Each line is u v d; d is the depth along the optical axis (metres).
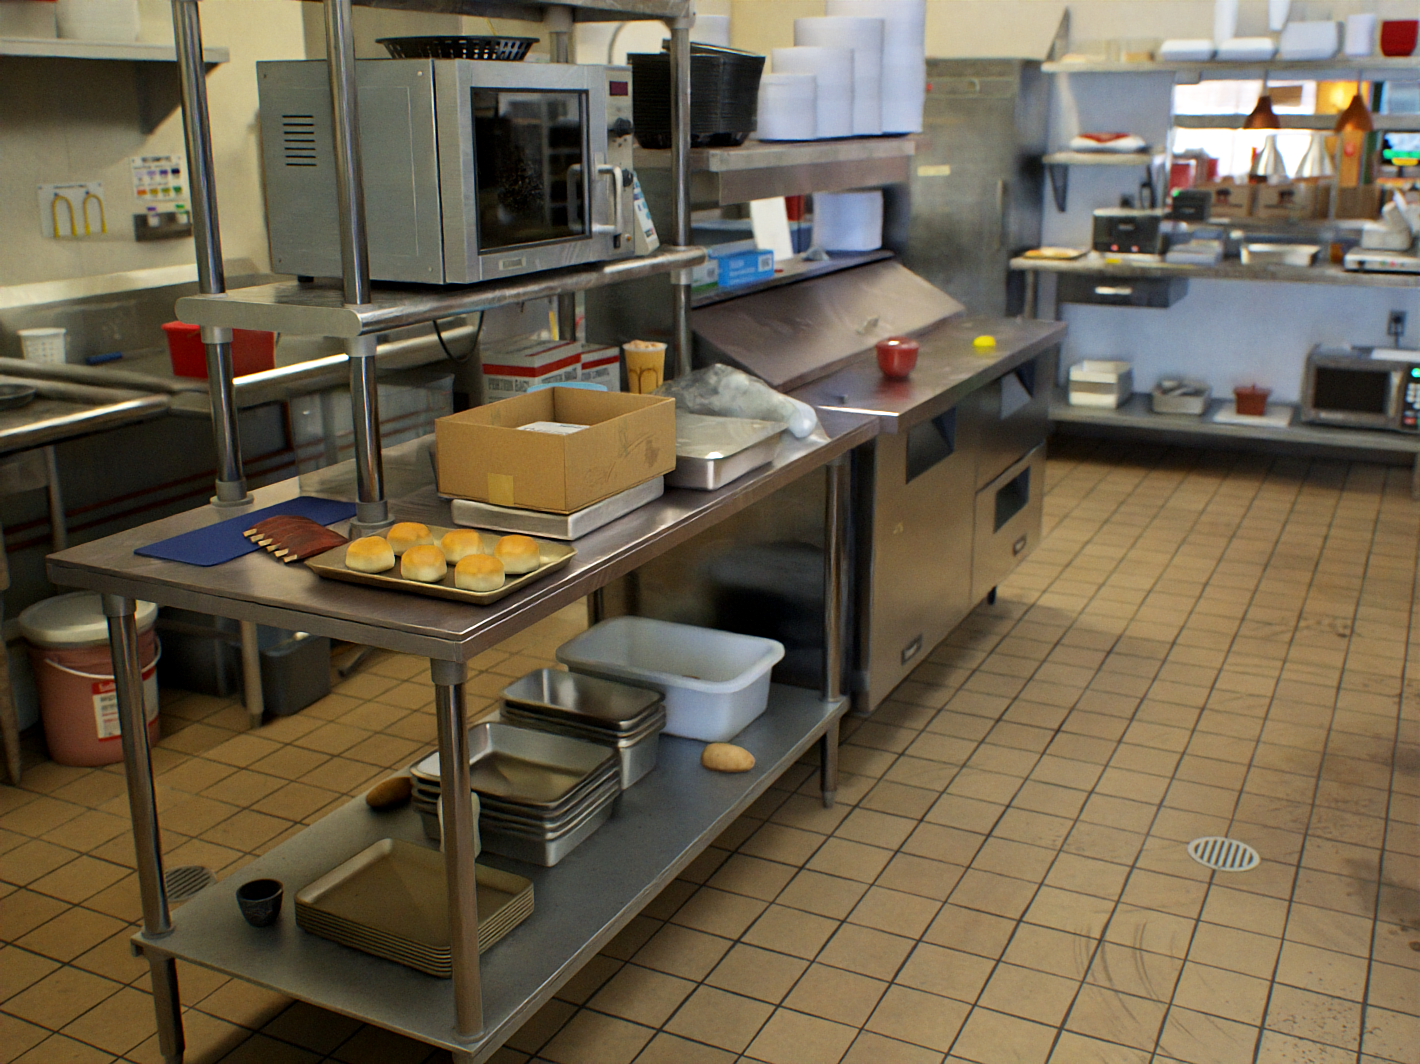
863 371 3.689
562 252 2.598
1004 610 4.718
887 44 4.312
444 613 1.926
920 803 3.410
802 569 3.373
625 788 2.875
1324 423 6.245
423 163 2.337
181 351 3.575
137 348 4.254
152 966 2.386
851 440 3.031
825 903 2.982
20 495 4.039
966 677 4.163
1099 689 4.076
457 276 2.362
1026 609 4.727
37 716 3.871
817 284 4.111
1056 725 3.839
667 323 3.368
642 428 2.379
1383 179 8.761
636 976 2.732
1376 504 5.971
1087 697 4.021
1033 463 4.530
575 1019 2.603
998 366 3.852
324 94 2.388
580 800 2.627
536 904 2.466
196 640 4.005
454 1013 2.107
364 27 4.268
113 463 4.313
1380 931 2.878
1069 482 6.327
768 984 2.706
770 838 3.247
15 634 3.667
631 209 2.803
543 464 2.216
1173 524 5.688
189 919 2.422
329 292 2.409
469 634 1.870
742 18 7.492
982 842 3.229
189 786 3.500
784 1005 2.643
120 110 4.183
